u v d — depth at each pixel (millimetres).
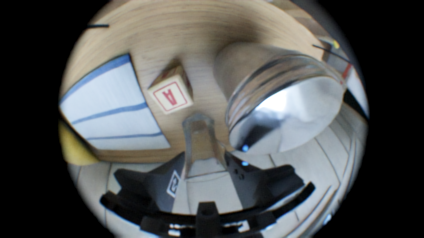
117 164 261
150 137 169
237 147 62
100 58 50
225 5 59
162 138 183
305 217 98
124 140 159
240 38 92
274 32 85
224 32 84
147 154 231
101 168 210
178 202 206
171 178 66
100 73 58
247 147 62
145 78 99
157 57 87
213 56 104
